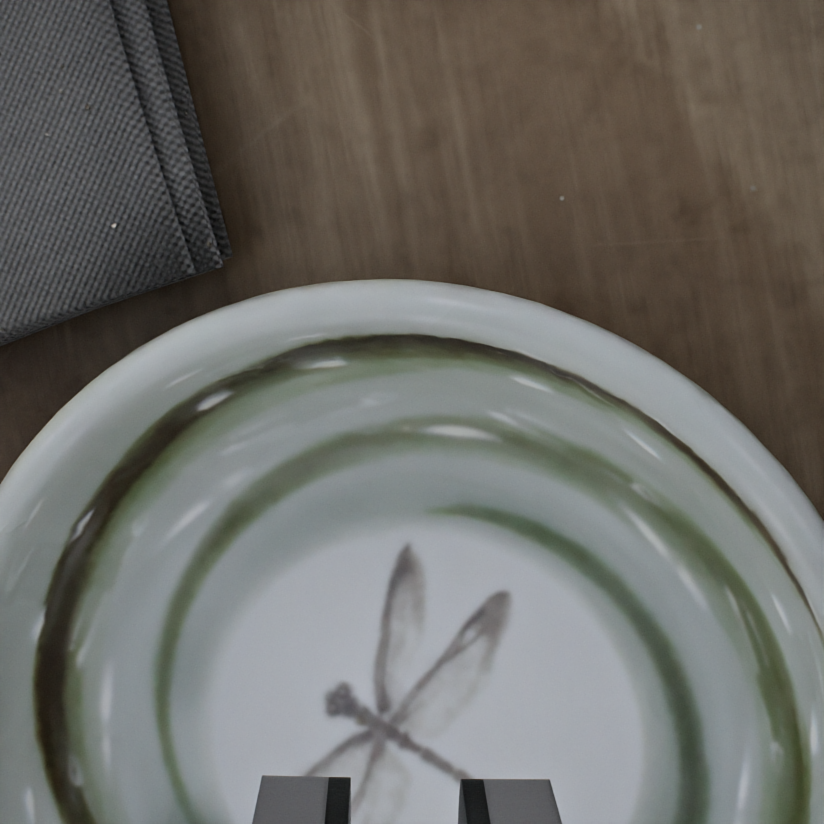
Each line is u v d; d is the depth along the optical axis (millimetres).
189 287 193
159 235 180
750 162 179
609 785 180
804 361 180
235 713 187
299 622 185
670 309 183
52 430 173
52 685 185
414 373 173
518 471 177
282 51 188
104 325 195
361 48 186
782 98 178
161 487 182
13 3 178
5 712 182
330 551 183
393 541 182
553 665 180
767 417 182
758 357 181
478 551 180
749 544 165
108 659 187
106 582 185
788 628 166
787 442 182
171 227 180
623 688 179
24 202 181
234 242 191
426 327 164
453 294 163
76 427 172
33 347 197
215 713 188
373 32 186
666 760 178
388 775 185
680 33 179
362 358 172
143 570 185
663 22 180
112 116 178
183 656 187
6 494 174
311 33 187
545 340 162
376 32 186
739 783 175
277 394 176
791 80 178
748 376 182
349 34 186
